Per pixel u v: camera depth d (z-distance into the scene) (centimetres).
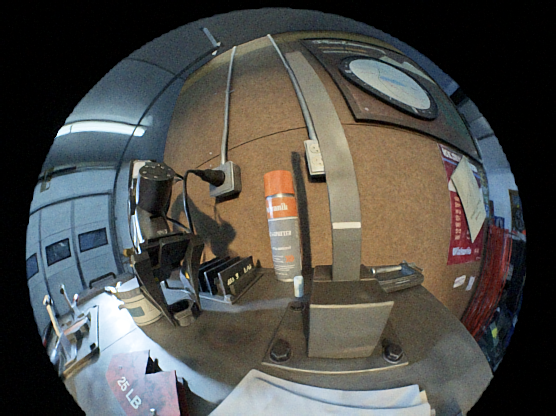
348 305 7.1
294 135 29.2
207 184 42.8
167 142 44.8
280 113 27.3
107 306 14.6
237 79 22.9
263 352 11.4
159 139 96.4
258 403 5.4
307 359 9.1
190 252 15.3
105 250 86.5
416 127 11.7
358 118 19.6
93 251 64.9
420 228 24.0
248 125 31.6
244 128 32.3
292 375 8.4
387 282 17.2
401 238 27.5
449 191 14.5
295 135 29.1
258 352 11.4
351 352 7.8
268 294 23.9
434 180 17.0
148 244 10.4
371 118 17.8
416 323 8.8
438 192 17.5
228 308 20.2
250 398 5.9
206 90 27.7
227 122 31.8
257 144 33.2
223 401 5.3
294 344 11.2
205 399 5.4
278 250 27.3
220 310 19.6
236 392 6.4
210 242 49.2
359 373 6.5
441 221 19.5
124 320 12.5
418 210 22.9
